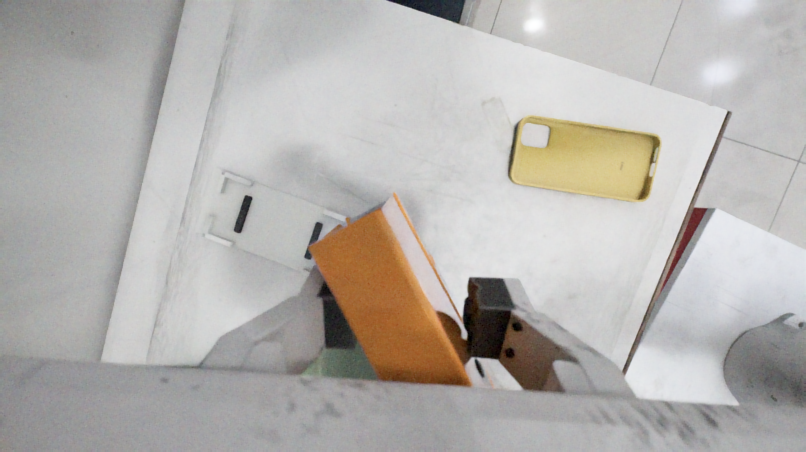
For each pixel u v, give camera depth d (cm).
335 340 9.3
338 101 38.6
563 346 7.4
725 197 123.9
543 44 120.6
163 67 39.2
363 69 38.2
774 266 53.1
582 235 39.3
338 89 38.5
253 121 39.1
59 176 31.7
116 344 42.2
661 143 37.0
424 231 39.8
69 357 39.0
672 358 54.9
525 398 5.3
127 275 41.3
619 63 120.5
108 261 40.1
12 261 30.0
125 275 41.3
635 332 40.2
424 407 5.0
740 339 54.0
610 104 37.8
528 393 5.5
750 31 118.3
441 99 38.3
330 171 39.4
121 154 37.4
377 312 7.5
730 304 53.9
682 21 118.6
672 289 53.9
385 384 5.5
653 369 55.2
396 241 7.4
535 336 8.0
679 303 54.1
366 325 7.5
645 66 120.3
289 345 8.0
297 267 40.4
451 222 39.6
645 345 54.9
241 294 41.1
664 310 54.2
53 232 32.7
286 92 38.7
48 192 31.2
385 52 38.0
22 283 31.4
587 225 39.2
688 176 38.3
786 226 124.3
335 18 37.8
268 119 39.0
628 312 40.0
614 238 39.2
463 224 39.5
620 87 37.6
